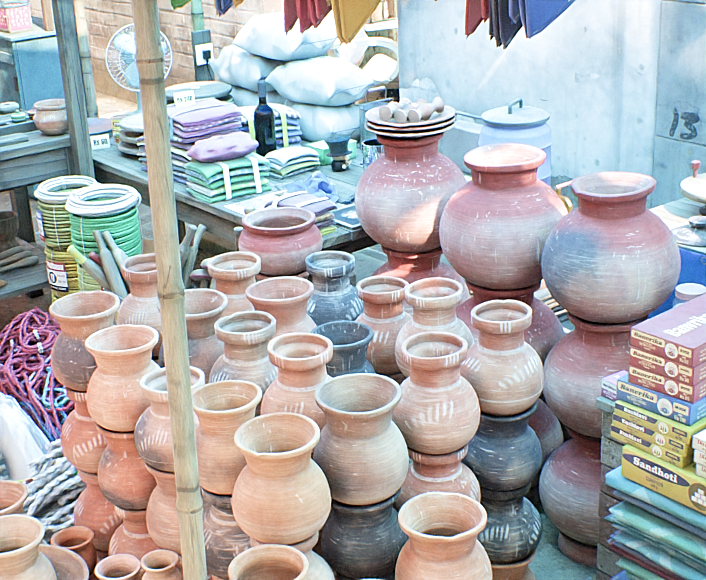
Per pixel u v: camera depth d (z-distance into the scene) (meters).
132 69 4.855
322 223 3.500
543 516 3.333
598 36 5.058
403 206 3.285
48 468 3.262
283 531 2.187
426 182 3.291
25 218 4.965
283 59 4.518
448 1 5.723
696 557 2.144
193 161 3.935
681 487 2.132
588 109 5.208
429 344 2.514
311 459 2.270
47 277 4.530
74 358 2.760
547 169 3.632
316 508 2.206
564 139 5.366
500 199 3.026
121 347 2.722
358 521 2.382
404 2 5.975
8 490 2.884
